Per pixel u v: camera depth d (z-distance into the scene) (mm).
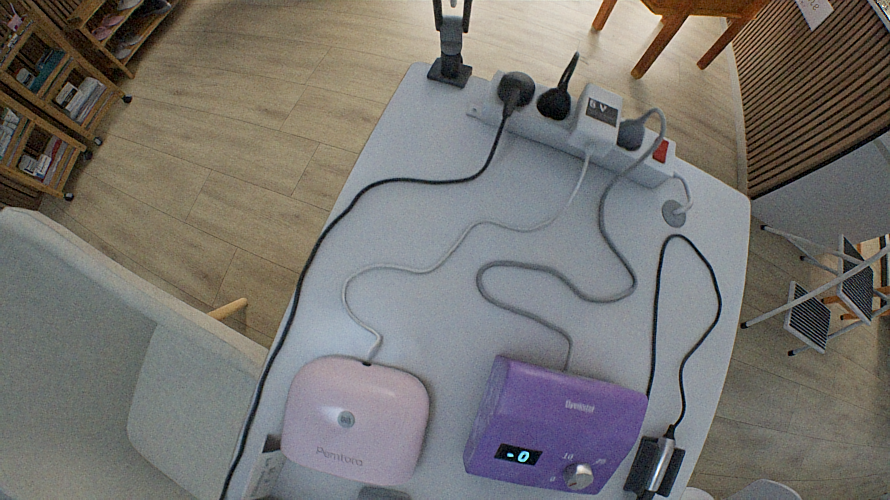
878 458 793
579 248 351
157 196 1175
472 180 366
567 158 373
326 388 268
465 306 338
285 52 1320
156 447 541
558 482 255
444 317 336
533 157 373
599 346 329
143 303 396
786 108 874
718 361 323
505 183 366
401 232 354
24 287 314
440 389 321
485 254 349
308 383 271
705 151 1227
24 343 320
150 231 1143
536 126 347
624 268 346
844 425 920
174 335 599
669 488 266
